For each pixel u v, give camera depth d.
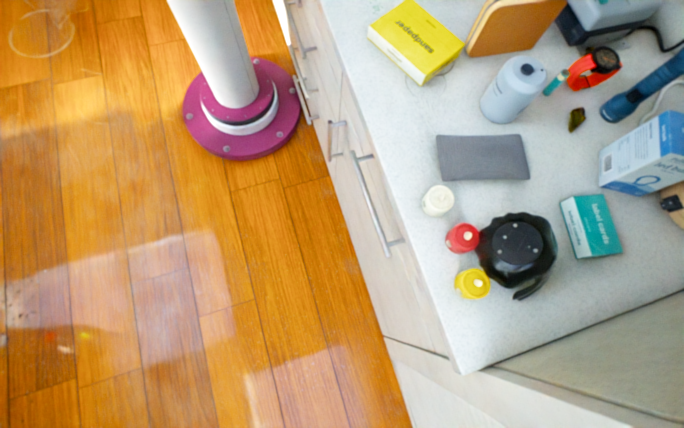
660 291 0.473
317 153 1.448
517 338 0.441
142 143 1.411
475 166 0.485
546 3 0.492
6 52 1.501
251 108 1.334
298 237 1.332
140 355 1.172
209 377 1.165
